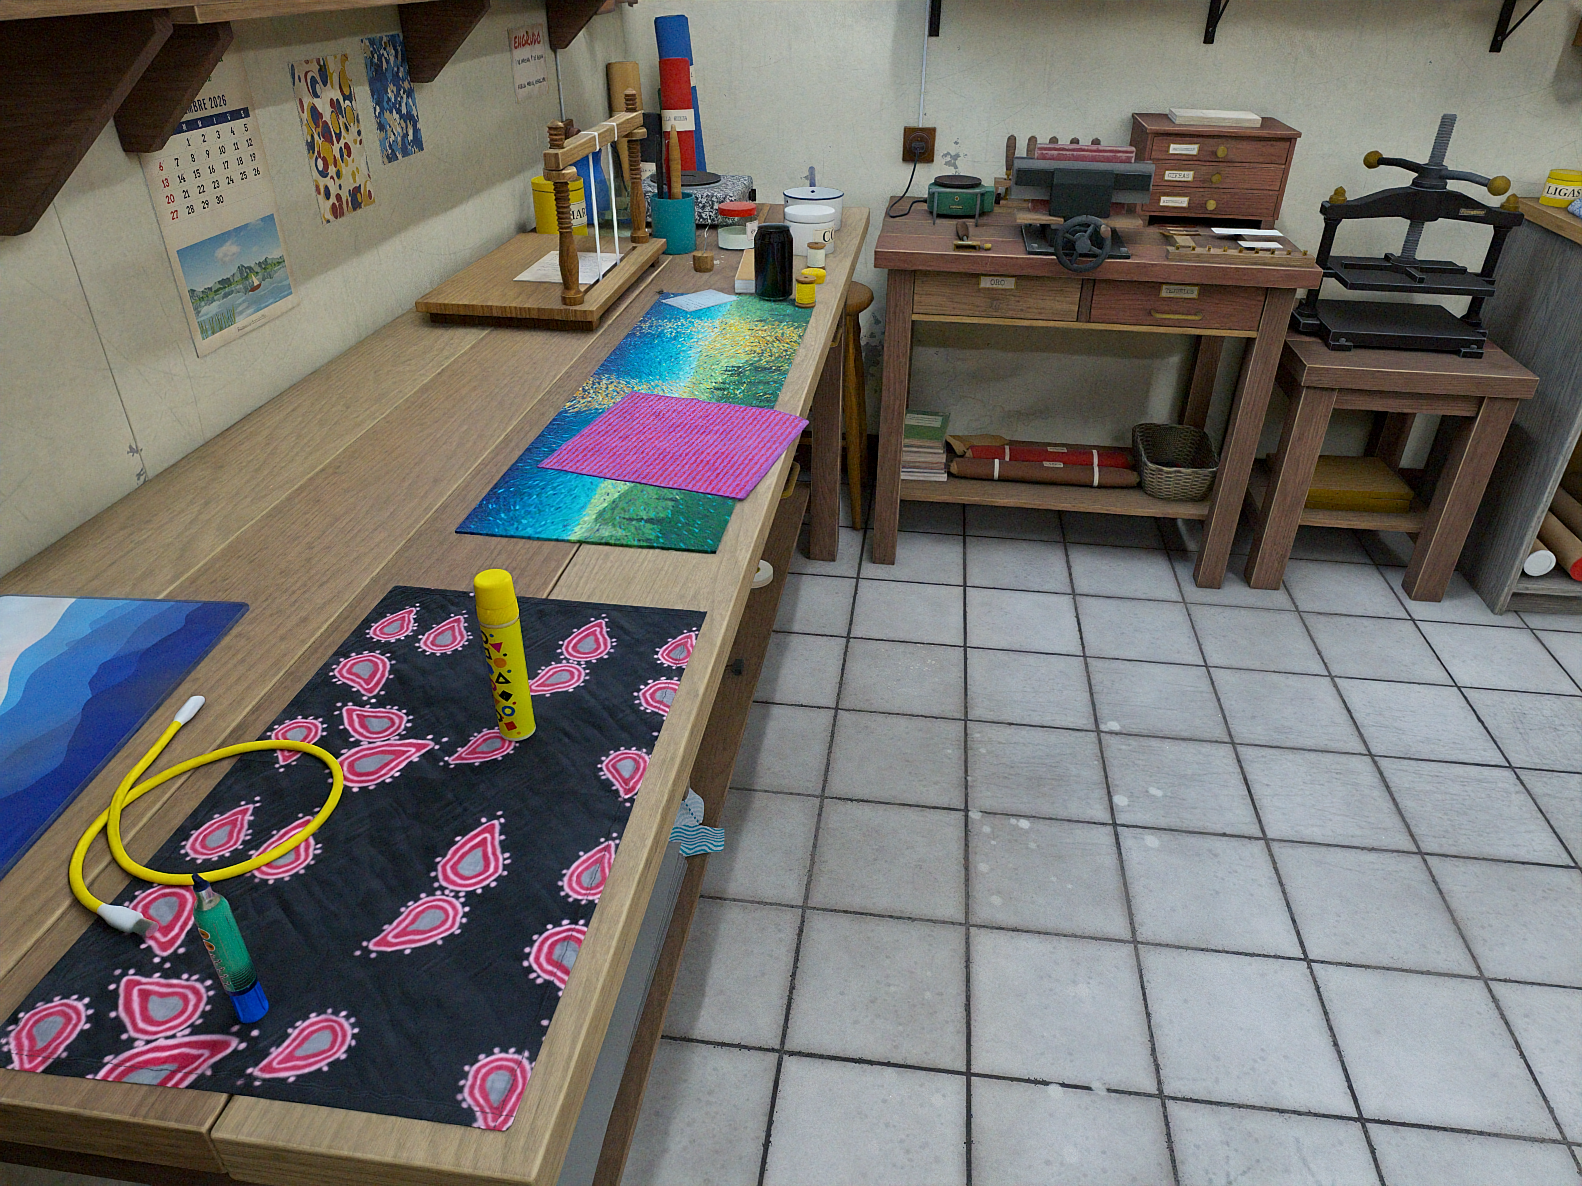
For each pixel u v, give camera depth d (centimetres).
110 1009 58.9
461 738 79.5
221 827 71.2
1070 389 311.1
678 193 200.7
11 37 85.2
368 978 61.0
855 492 294.7
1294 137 243.6
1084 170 233.6
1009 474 283.7
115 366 111.6
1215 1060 158.0
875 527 278.5
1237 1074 156.1
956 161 282.3
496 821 72.1
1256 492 285.4
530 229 223.1
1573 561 259.6
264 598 96.2
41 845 69.6
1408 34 254.2
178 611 93.8
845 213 239.2
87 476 108.9
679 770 78.3
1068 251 232.3
